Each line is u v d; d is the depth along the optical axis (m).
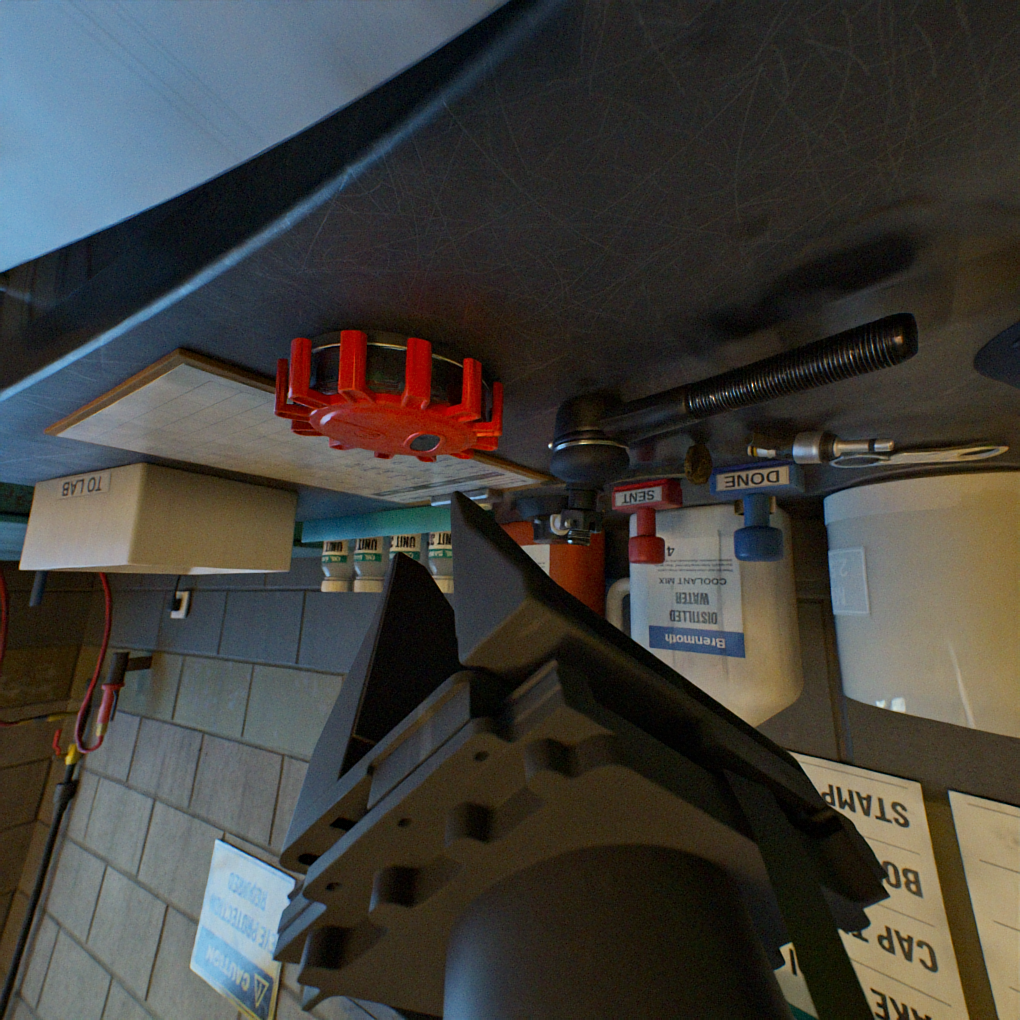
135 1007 1.500
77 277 0.313
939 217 0.165
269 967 1.216
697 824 0.092
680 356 0.241
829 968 0.085
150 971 1.490
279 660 1.406
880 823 0.622
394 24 0.104
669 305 0.202
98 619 2.142
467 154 0.140
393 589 0.160
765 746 0.138
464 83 0.124
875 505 0.465
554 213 0.158
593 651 0.102
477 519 0.155
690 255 0.175
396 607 0.155
